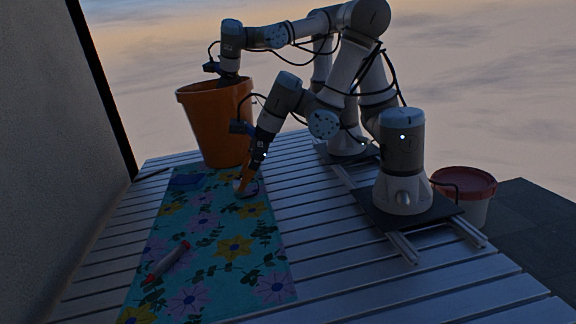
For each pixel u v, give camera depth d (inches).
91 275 26.36
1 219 23.33
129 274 25.80
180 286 23.68
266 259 25.09
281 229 28.54
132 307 22.43
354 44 23.12
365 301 20.17
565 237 63.71
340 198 31.97
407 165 25.20
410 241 24.71
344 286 21.53
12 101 27.05
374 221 26.07
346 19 23.90
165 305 22.17
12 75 27.72
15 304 23.01
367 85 28.13
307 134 51.41
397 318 18.75
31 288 24.84
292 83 27.92
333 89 24.54
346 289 21.29
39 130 29.85
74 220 32.47
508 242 64.65
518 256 60.90
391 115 24.79
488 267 21.29
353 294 20.81
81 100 39.21
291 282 22.49
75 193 33.67
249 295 21.93
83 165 36.48
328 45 39.57
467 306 18.83
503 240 65.36
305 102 28.73
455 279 20.76
